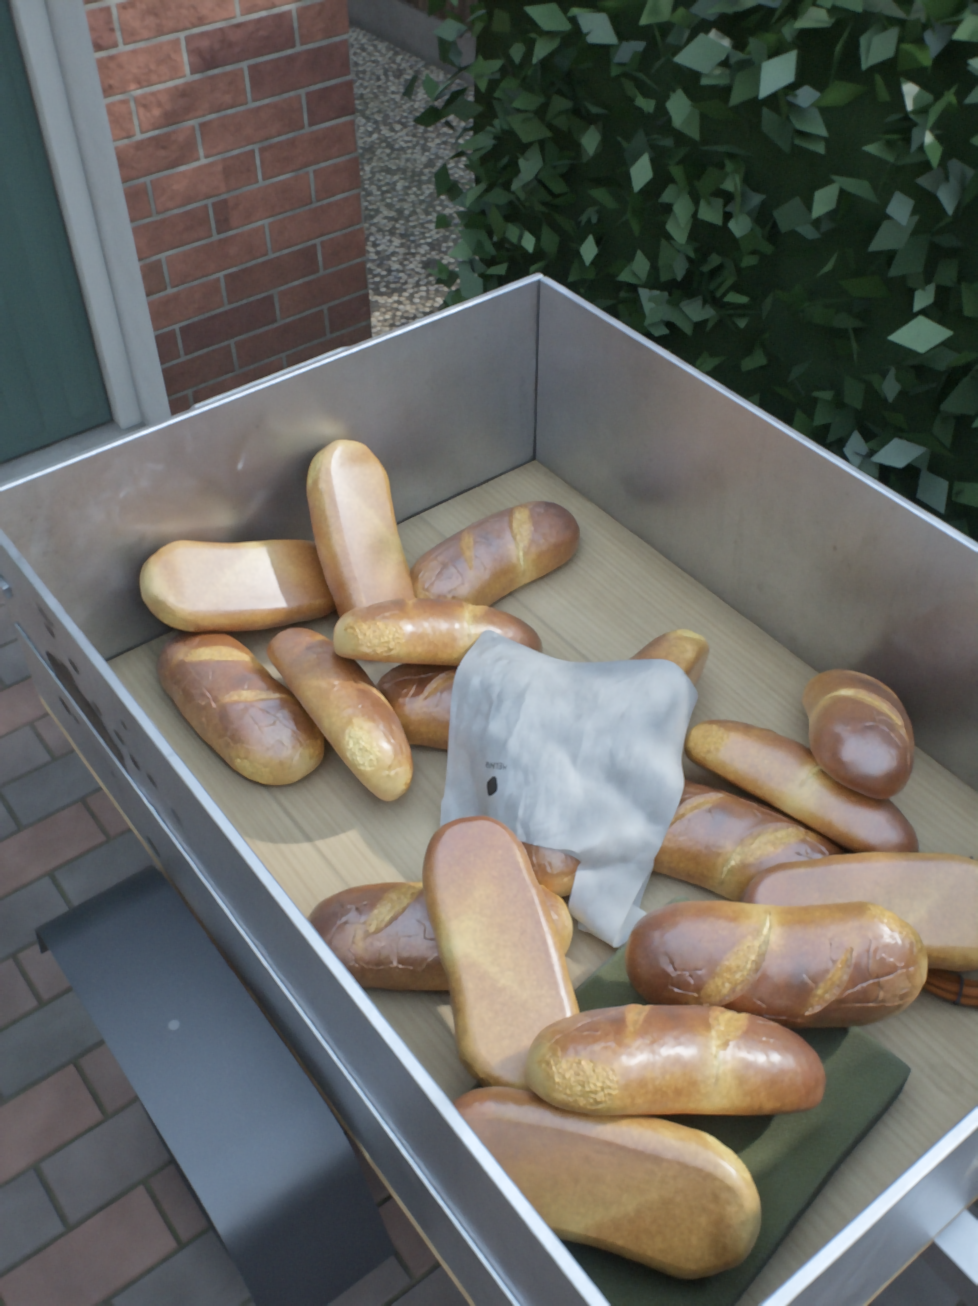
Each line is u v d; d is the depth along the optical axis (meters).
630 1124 1.092
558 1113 1.099
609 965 1.327
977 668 1.456
